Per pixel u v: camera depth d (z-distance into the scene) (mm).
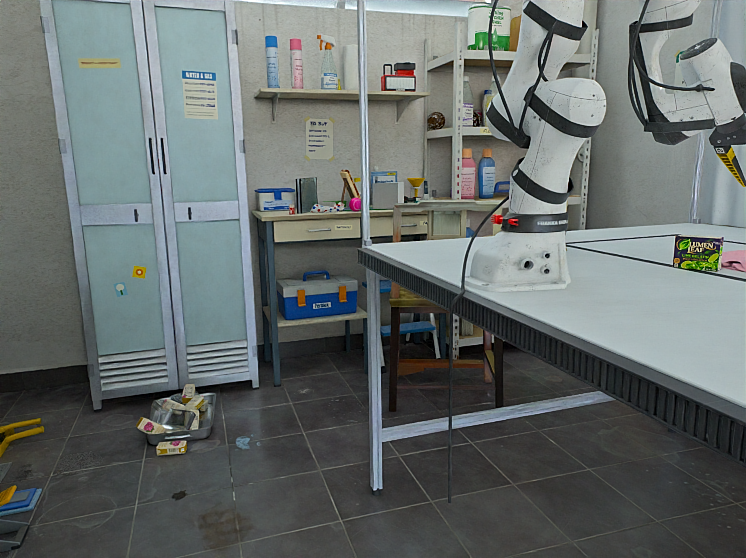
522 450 2108
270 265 2621
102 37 2236
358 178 2990
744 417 544
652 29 1099
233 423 2366
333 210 2703
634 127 3067
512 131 1100
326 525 1692
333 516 1734
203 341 2576
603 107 994
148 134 2340
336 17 2905
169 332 2514
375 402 1779
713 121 1129
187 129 2389
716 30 1963
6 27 2495
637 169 3067
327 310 2791
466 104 2878
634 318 869
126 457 2113
